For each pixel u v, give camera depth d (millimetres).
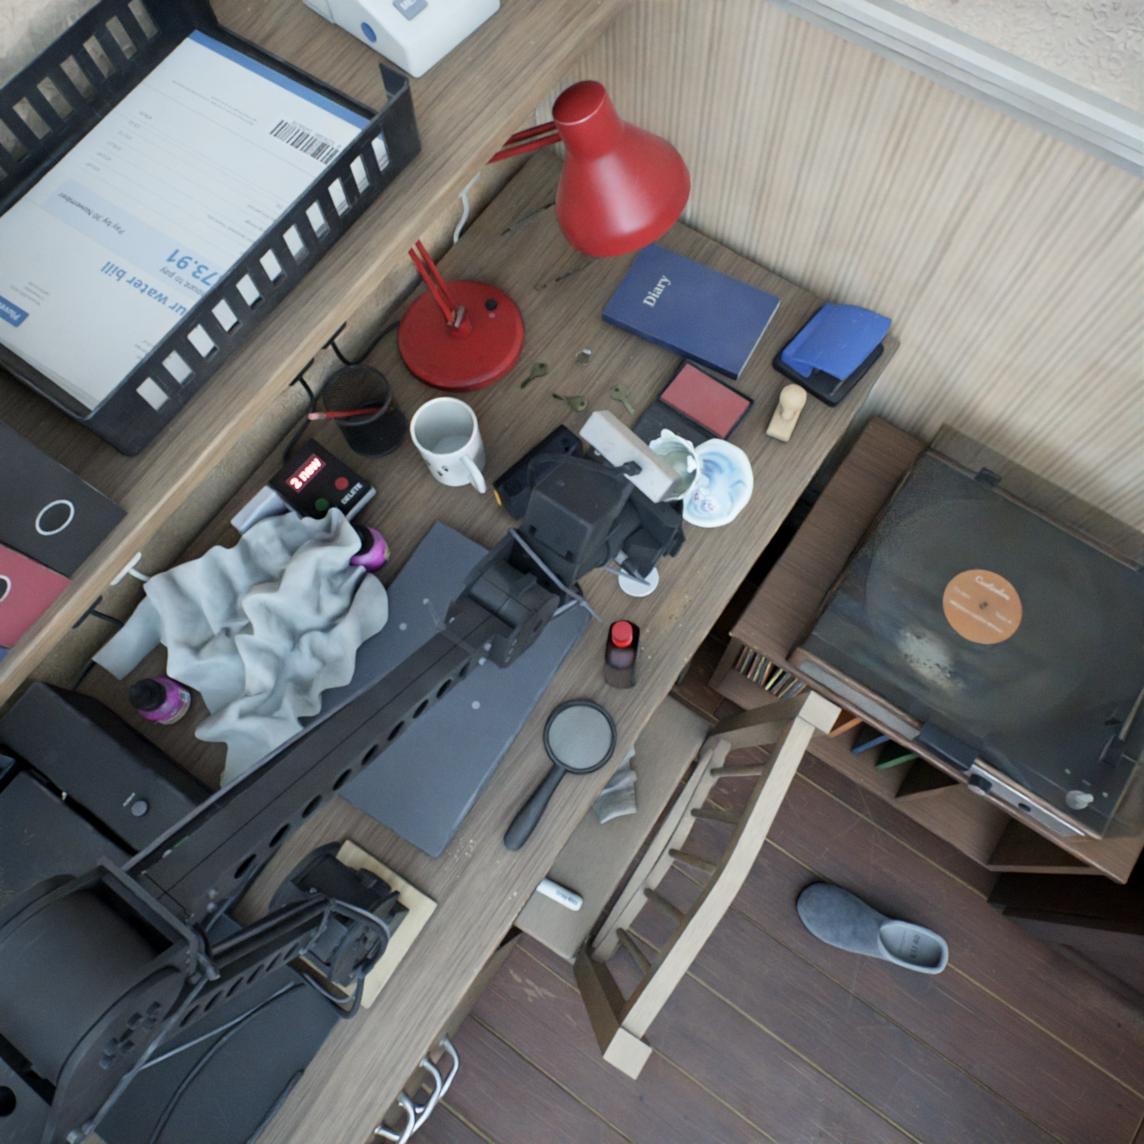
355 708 616
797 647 1176
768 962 1649
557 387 1192
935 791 1403
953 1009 1618
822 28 911
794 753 871
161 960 459
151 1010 459
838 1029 1611
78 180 685
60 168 689
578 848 1291
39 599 572
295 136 694
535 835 1010
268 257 659
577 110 773
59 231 670
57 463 527
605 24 750
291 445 1167
